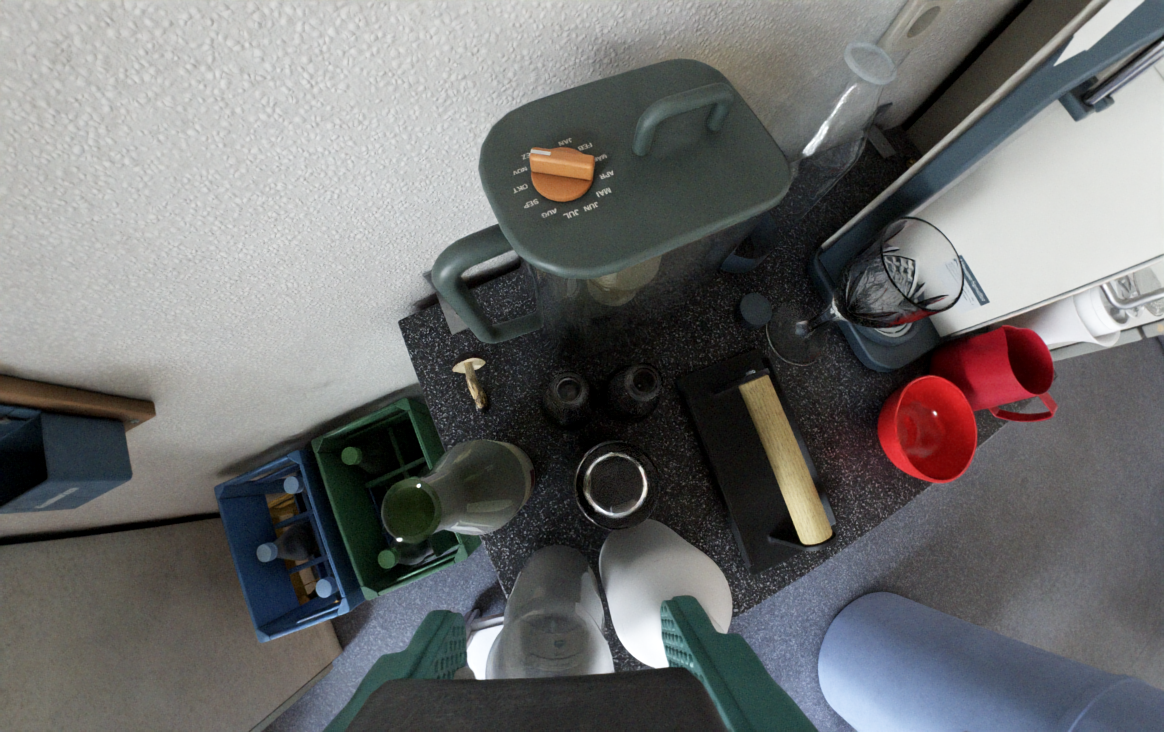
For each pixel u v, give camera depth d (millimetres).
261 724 726
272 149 209
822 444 423
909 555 1223
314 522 756
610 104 220
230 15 139
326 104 202
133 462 459
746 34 285
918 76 448
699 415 419
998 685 626
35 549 465
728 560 393
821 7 282
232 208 229
